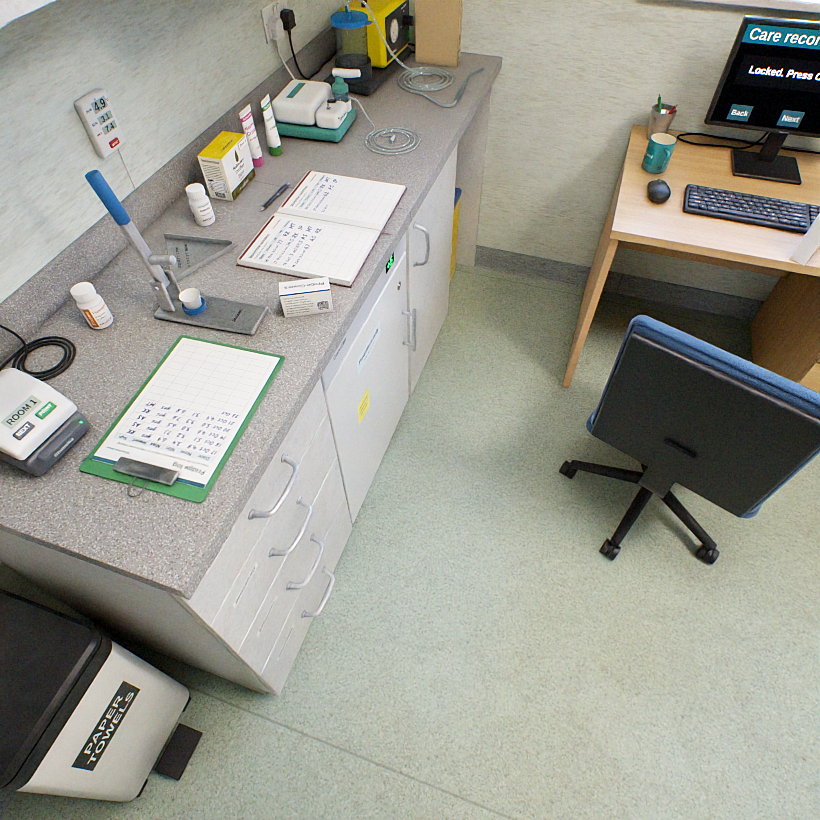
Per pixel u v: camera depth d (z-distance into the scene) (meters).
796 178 1.715
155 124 1.292
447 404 2.134
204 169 1.340
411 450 2.005
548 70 1.932
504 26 1.874
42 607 1.073
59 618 1.056
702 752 1.426
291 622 1.366
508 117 2.096
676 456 1.274
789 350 1.937
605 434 1.412
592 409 2.114
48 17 0.993
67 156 1.098
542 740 1.445
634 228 1.580
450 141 1.573
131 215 1.269
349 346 1.267
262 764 1.416
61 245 1.136
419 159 1.512
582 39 1.830
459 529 1.813
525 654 1.575
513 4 1.818
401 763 1.416
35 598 1.310
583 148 2.093
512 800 1.366
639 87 1.881
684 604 1.658
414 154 1.529
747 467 1.172
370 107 1.707
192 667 1.560
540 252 2.498
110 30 1.118
